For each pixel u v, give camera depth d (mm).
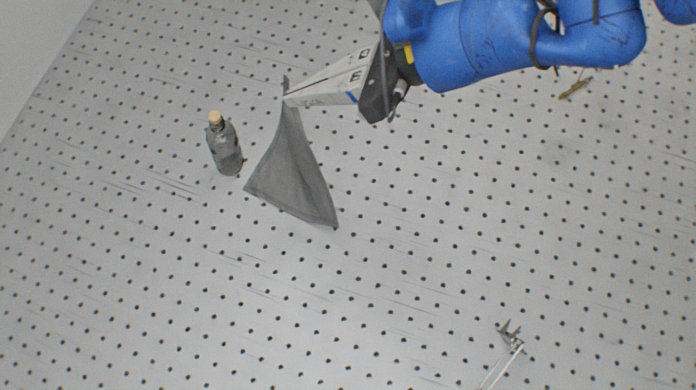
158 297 840
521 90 957
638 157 891
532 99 948
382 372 777
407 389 765
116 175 934
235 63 1016
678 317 778
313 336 804
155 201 909
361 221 873
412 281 829
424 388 764
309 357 792
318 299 826
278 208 891
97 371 797
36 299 848
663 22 1006
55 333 824
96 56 1047
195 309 834
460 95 959
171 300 837
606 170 884
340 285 833
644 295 796
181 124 968
